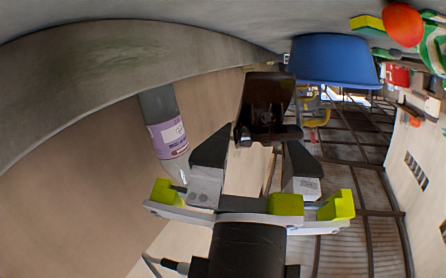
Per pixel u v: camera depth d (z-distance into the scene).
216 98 0.571
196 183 0.112
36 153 0.115
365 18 0.109
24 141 0.053
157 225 0.335
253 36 0.414
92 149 0.203
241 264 0.070
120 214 0.248
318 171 0.103
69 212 0.157
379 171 2.034
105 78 0.115
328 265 1.130
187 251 0.443
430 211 0.490
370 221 1.370
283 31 0.344
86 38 0.086
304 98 0.880
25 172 0.097
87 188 0.192
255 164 1.189
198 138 0.482
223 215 0.095
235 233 0.084
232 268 0.070
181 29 0.199
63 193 0.152
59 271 0.107
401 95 1.311
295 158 0.115
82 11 0.063
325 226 0.088
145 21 0.140
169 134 0.240
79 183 0.180
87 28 0.083
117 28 0.112
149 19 0.146
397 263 0.641
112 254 0.216
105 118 0.221
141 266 0.275
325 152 3.060
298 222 0.081
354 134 3.024
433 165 0.591
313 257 1.275
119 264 0.225
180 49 0.204
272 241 0.078
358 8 0.098
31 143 0.059
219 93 0.591
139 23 0.133
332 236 1.420
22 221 0.078
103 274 0.185
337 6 0.117
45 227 0.112
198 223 0.114
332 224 0.088
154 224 0.326
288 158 0.122
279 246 0.078
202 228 0.525
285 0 0.135
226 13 0.186
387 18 0.055
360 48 0.264
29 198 0.098
